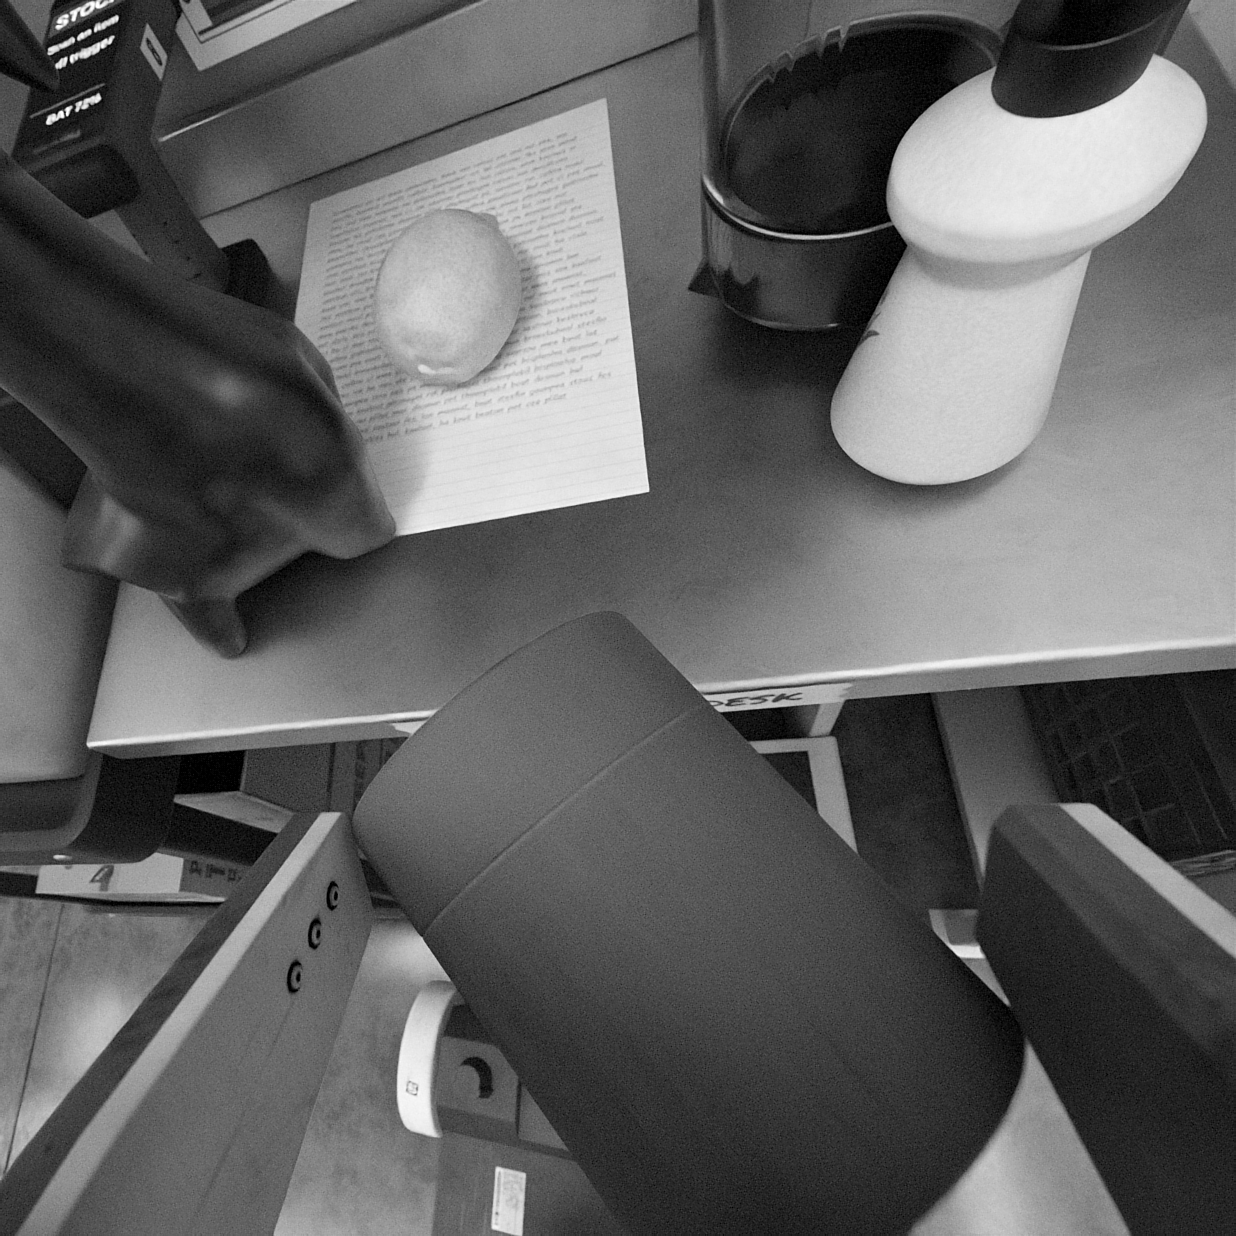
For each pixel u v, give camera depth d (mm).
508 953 81
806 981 71
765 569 309
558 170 444
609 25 444
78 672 481
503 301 362
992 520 284
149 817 477
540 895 79
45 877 1088
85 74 383
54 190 365
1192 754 604
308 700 365
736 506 324
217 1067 68
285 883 85
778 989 71
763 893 75
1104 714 721
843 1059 68
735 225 299
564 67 464
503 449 379
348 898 100
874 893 80
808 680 287
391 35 455
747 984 71
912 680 281
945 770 1049
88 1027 1379
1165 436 274
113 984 1395
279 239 520
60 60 399
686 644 309
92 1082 60
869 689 292
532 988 80
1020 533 279
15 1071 1399
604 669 88
